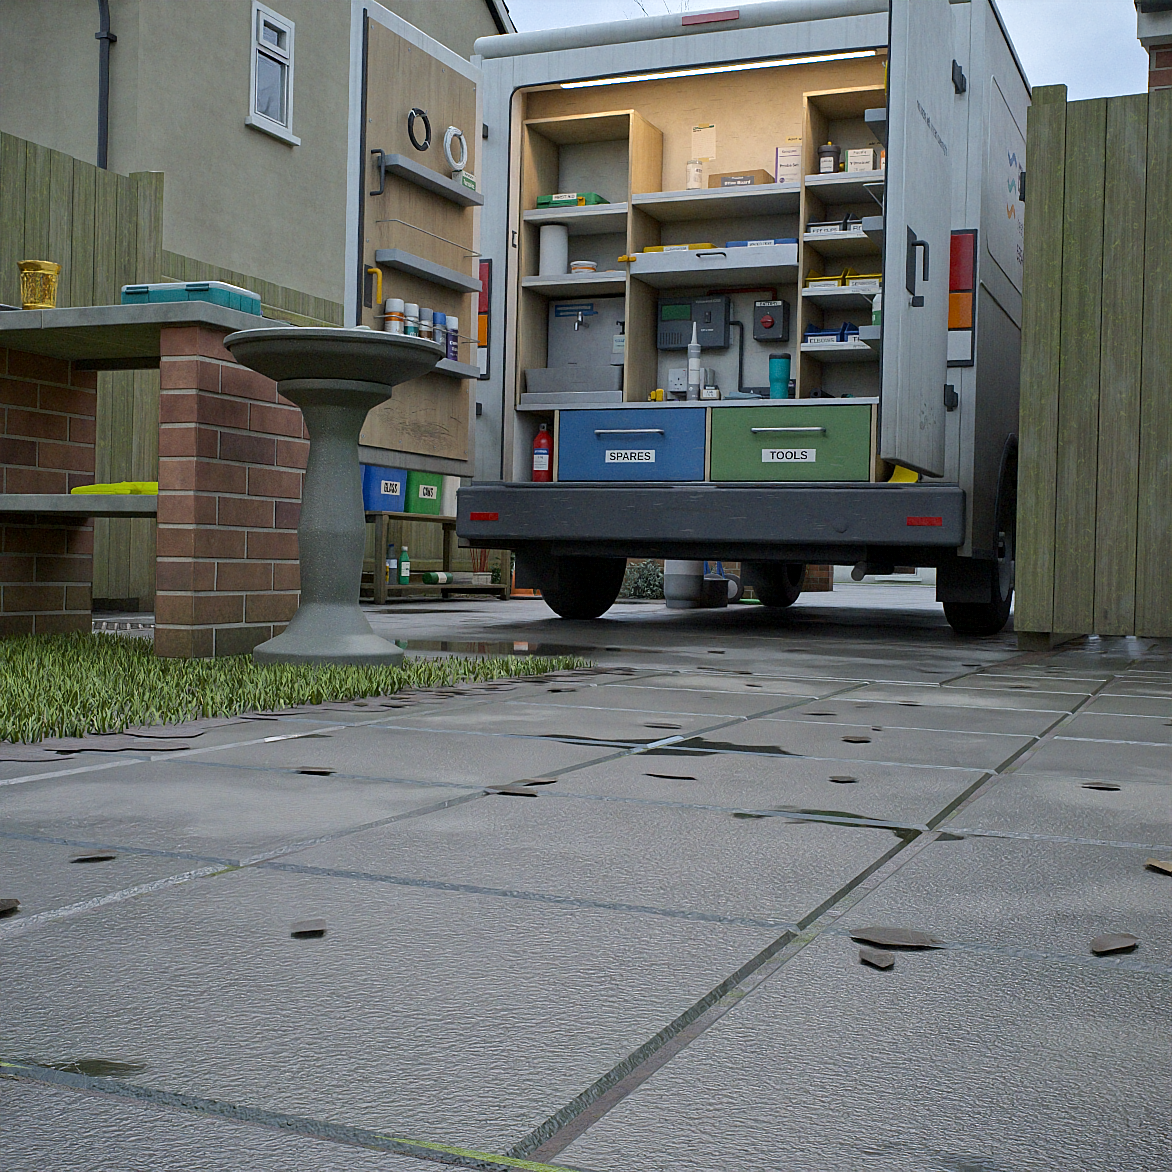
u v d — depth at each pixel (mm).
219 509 3497
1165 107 4654
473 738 2097
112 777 1653
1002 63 5624
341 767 1776
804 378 5647
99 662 3100
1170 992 894
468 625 5756
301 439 3801
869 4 5407
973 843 1374
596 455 5897
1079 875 1238
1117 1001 872
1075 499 4772
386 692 2711
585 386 5928
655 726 2305
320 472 3322
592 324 6171
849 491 5348
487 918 1043
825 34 5460
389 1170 606
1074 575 4772
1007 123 5779
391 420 5281
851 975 914
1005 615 6173
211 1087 699
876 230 4505
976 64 5255
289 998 843
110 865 1188
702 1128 660
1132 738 2300
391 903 1081
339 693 2568
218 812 1445
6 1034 769
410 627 5477
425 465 5519
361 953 943
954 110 5283
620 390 5891
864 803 1593
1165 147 4654
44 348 3896
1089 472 4753
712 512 5541
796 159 5653
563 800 1565
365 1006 831
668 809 1525
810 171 5651
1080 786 1761
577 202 6002
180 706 2372
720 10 5618
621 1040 782
